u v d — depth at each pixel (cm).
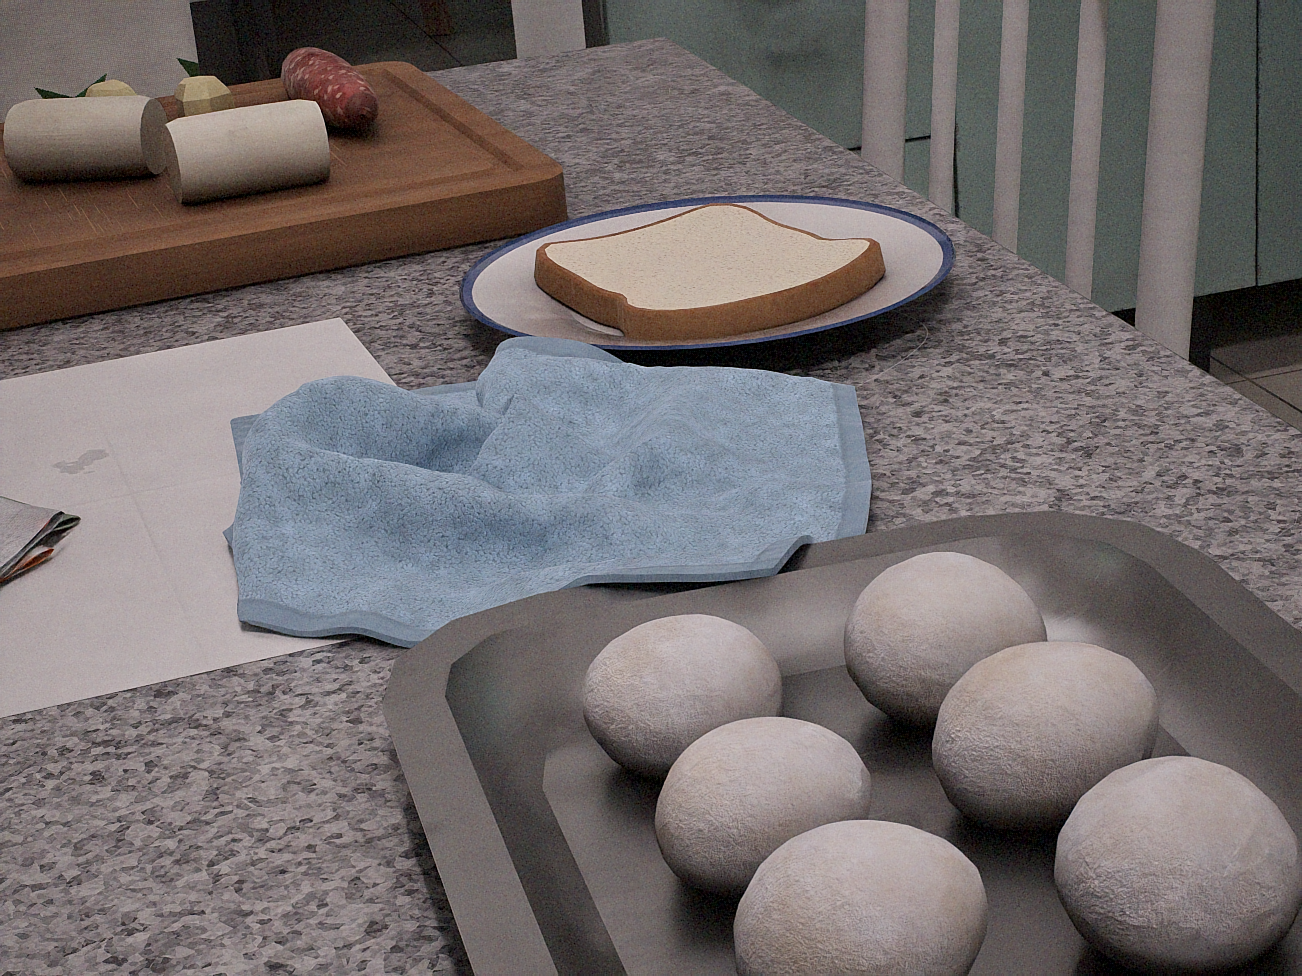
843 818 55.4
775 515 75.6
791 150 117.3
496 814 57.0
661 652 60.7
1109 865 51.2
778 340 91.1
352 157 113.0
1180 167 95.2
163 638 72.3
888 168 126.8
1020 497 76.5
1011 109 110.6
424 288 101.9
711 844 54.9
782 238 97.7
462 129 116.9
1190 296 97.4
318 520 75.0
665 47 140.6
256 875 59.3
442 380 91.2
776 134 120.3
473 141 115.0
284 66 122.3
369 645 70.7
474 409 80.0
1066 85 276.2
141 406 91.3
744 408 83.1
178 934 57.2
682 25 261.5
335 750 64.9
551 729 64.4
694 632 61.2
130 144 111.0
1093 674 56.7
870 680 62.4
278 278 104.5
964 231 102.8
